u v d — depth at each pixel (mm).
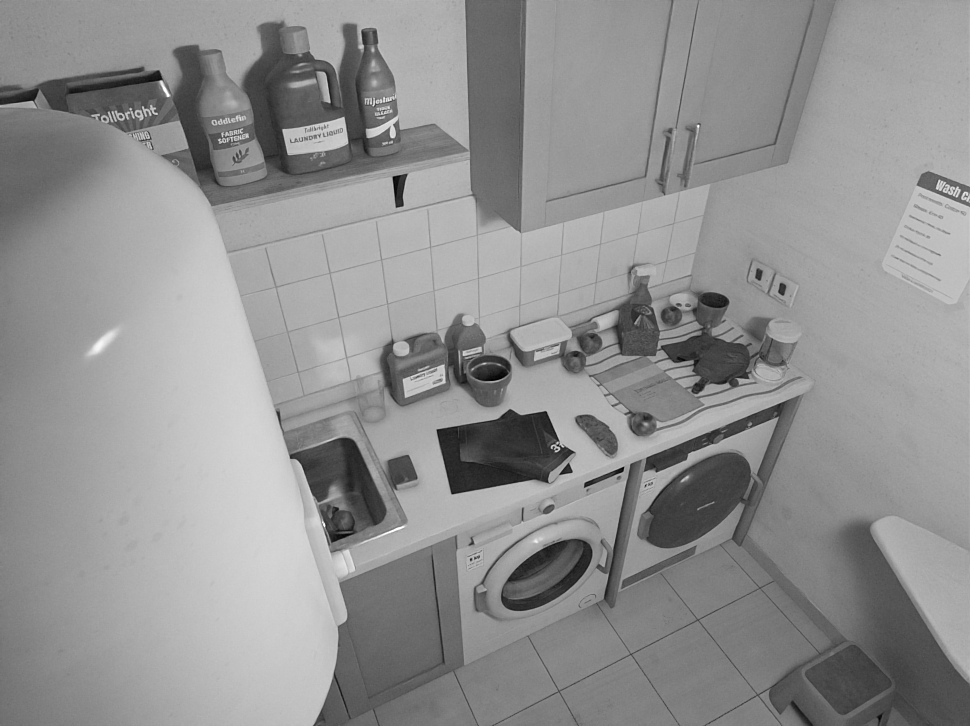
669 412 1980
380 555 1633
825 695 2022
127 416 439
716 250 2312
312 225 1722
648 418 1892
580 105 1516
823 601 2344
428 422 1992
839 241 1852
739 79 1671
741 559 2627
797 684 2082
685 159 1740
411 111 1656
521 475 1812
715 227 2283
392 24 1517
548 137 1520
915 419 1800
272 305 1795
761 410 2140
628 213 2159
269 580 655
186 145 1334
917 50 1518
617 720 2176
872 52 1613
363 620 1819
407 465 1819
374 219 1774
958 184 1521
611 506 2097
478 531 1847
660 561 2515
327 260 1789
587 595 2413
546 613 2357
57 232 408
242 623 627
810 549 2326
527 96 1436
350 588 1705
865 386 1915
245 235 1660
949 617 1499
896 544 1651
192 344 483
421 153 1543
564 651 2362
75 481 426
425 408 2041
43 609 457
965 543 1774
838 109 1738
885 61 1591
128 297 426
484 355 2036
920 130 1564
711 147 1766
